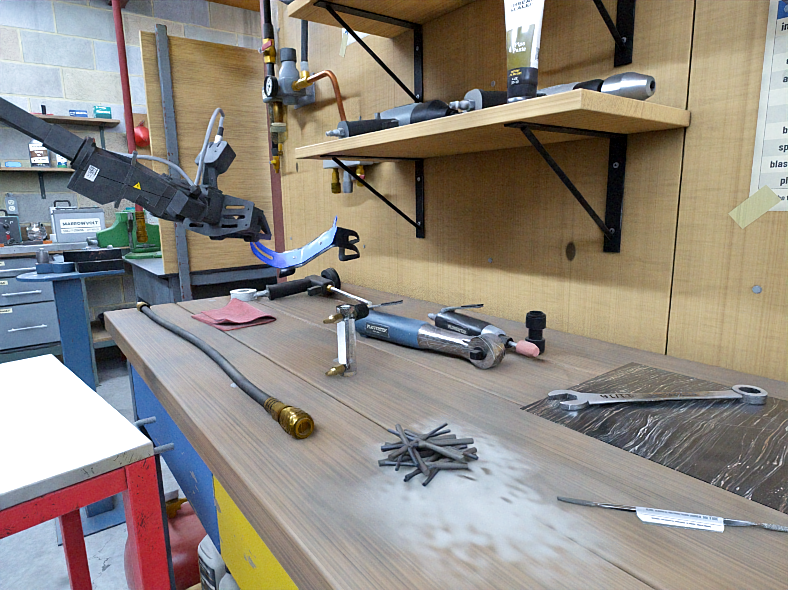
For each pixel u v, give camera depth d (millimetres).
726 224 583
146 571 540
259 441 442
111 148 3470
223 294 1822
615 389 540
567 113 487
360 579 278
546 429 453
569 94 471
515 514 331
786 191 533
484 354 604
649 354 658
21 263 2781
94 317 3555
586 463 393
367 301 957
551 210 773
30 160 3094
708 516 318
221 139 764
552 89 659
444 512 336
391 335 712
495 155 848
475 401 519
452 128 599
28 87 3147
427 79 957
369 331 744
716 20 564
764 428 442
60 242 2939
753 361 579
